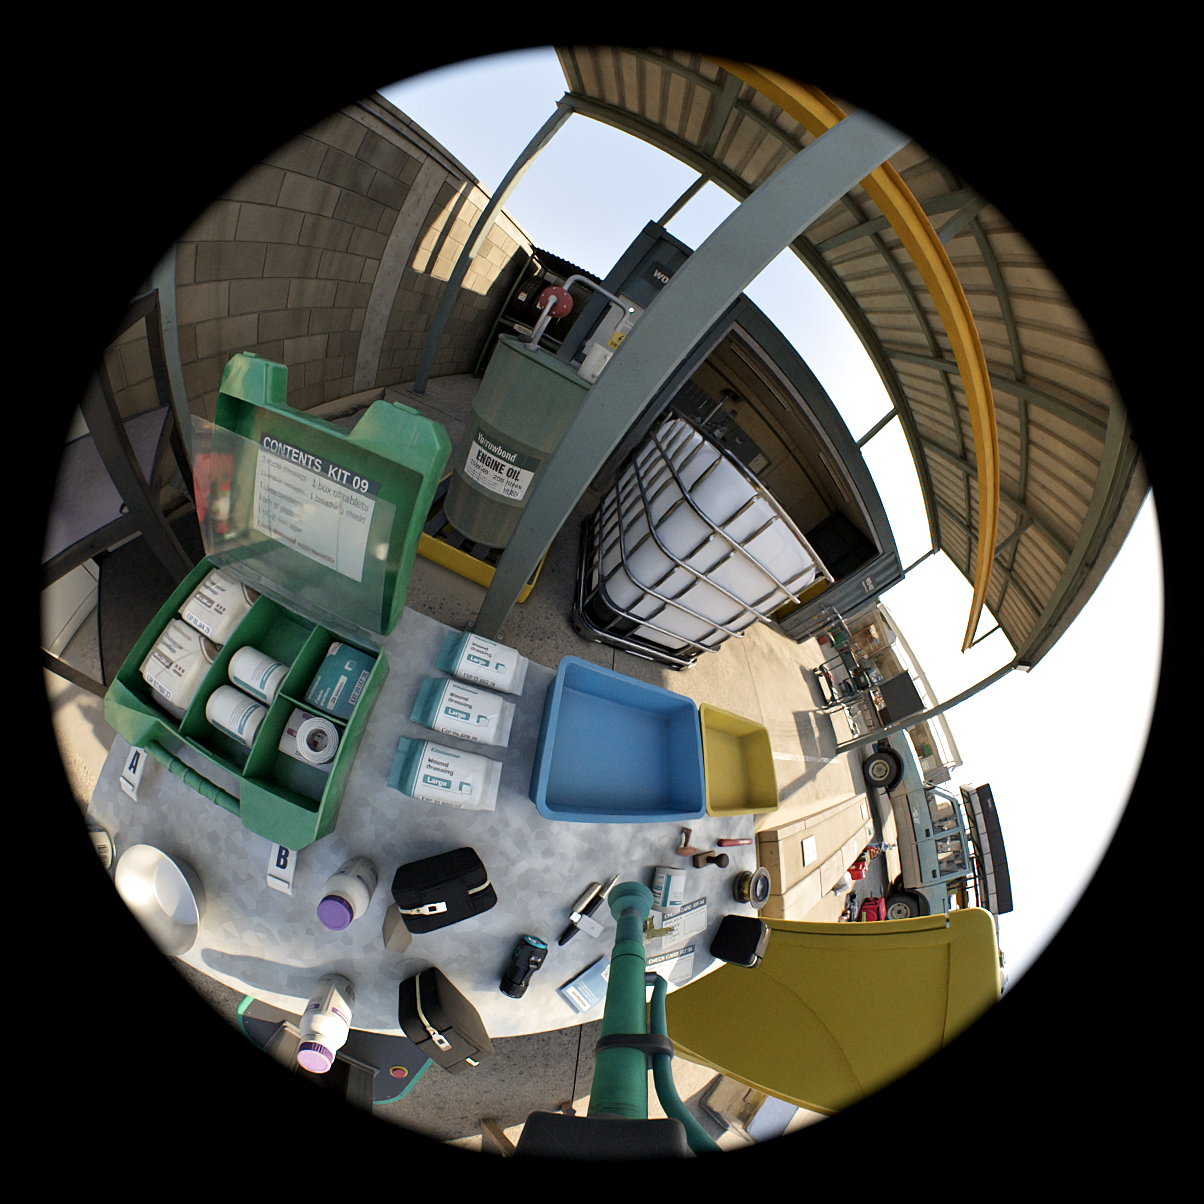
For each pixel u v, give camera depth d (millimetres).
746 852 447
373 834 186
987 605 1613
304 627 246
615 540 1423
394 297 1020
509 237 1305
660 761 480
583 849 312
